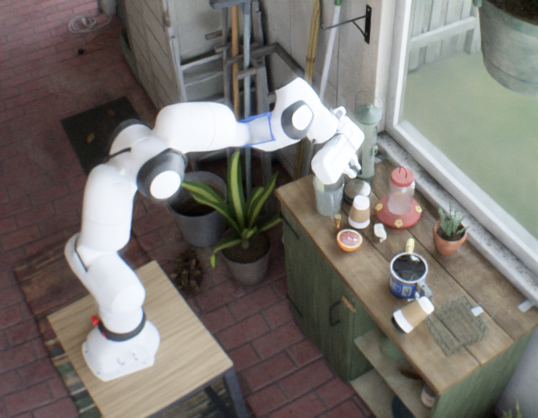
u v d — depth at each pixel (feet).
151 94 10.875
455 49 6.055
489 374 5.684
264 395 7.091
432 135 6.837
